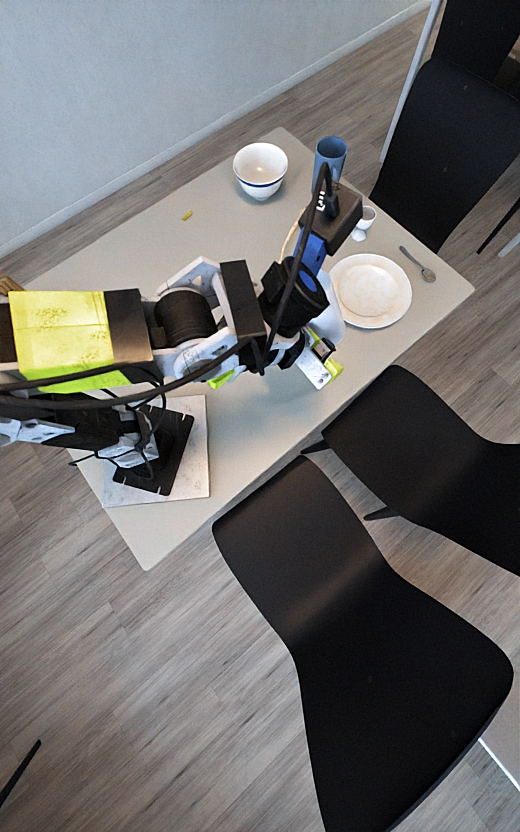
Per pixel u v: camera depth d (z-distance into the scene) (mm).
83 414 290
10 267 1575
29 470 1287
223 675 1076
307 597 754
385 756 413
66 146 1417
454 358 1388
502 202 1628
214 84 1620
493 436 1288
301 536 790
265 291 211
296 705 1049
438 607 541
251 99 1805
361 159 1731
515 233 1571
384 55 1974
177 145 1727
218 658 1091
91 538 1209
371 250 649
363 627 635
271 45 1655
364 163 1723
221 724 1039
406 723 433
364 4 1813
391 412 869
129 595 1151
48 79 1220
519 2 942
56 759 1021
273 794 986
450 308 607
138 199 1683
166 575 1167
